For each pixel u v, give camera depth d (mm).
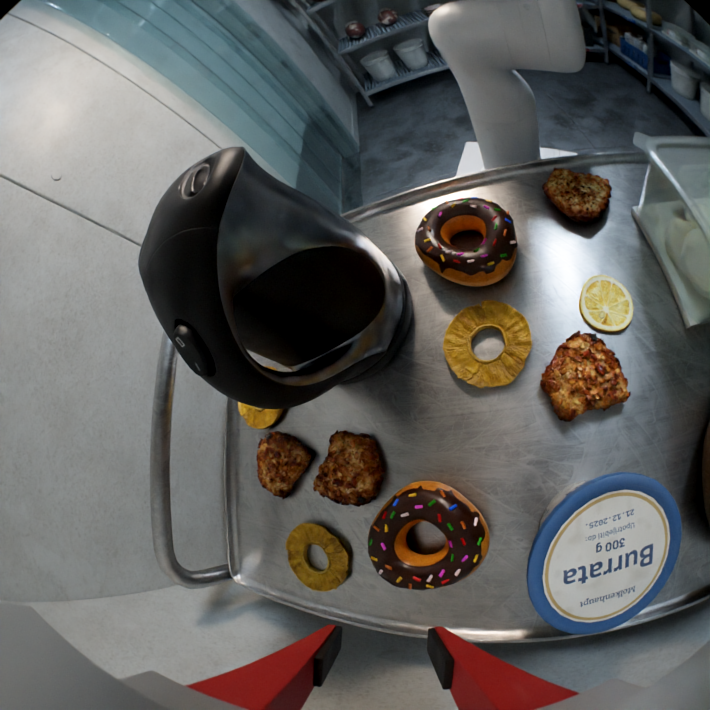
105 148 342
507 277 253
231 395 151
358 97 1882
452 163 1292
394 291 260
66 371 312
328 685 194
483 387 245
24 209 224
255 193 142
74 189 304
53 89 183
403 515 216
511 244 223
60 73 176
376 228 341
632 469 163
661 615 94
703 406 133
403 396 279
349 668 227
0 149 141
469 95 244
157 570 370
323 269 182
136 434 409
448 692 167
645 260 182
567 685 119
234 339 137
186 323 130
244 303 166
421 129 1453
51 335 292
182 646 221
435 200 310
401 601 228
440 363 269
